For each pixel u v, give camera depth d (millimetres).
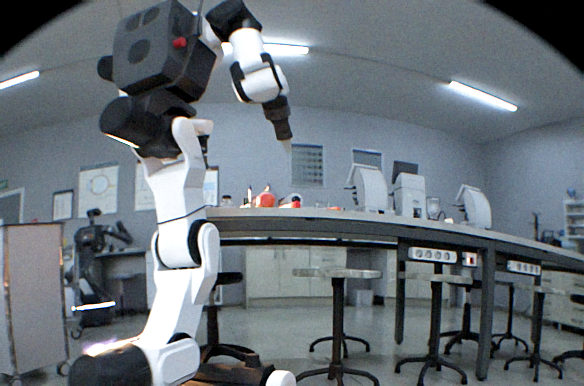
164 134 827
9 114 3178
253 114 4649
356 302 5311
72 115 3938
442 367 2084
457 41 2359
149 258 4449
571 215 3740
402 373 1963
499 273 5726
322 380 1848
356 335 3047
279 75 746
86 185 4487
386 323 3736
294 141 4887
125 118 694
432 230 1628
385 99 4250
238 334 3116
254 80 758
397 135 5093
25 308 1676
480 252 1709
